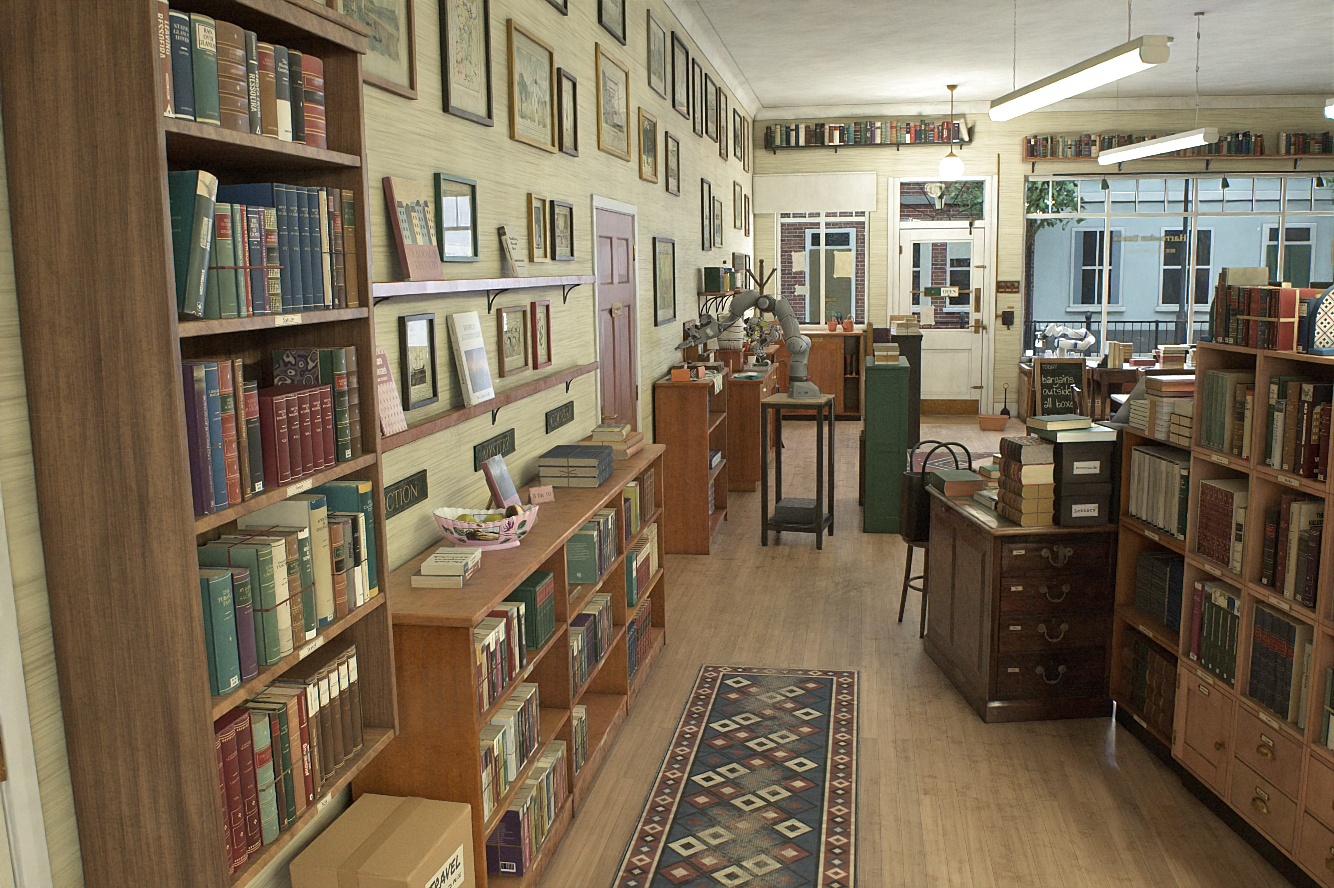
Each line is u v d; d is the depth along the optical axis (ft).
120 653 5.548
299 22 6.325
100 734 5.647
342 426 7.135
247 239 5.969
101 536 5.460
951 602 15.213
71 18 5.063
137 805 5.677
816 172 41.648
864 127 40.478
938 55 31.248
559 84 14.970
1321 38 28.492
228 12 6.384
